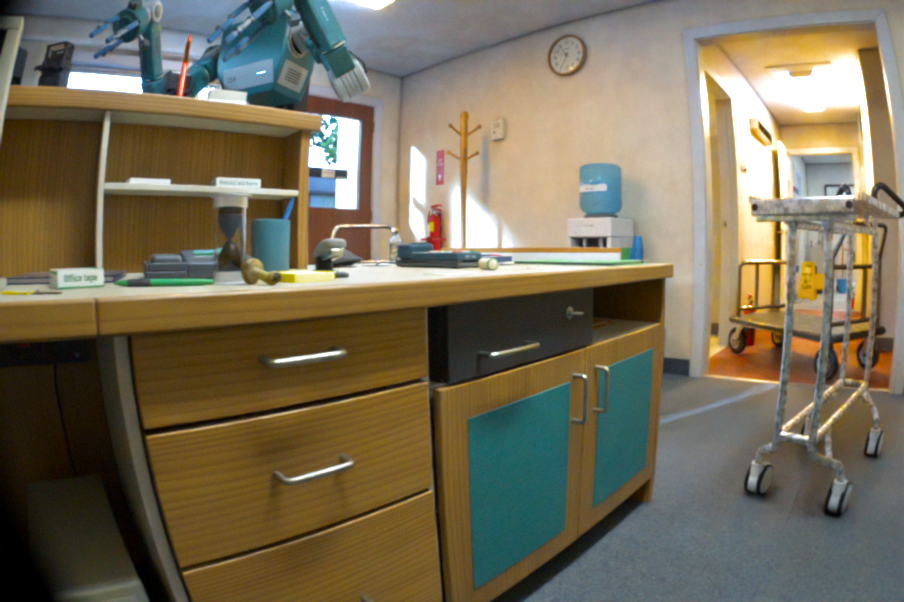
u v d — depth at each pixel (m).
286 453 0.545
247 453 0.504
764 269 4.859
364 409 0.640
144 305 0.397
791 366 3.006
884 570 0.807
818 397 1.132
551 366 0.973
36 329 0.301
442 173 4.309
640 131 3.149
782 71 3.993
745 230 4.113
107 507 0.554
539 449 0.948
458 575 0.774
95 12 2.235
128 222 0.788
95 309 0.357
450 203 4.255
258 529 0.502
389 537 0.663
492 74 3.933
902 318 2.114
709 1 2.767
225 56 0.895
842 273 8.067
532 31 3.636
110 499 0.709
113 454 0.734
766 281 4.971
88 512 0.518
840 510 1.107
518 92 3.770
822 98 4.596
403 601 0.675
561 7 3.198
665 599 0.923
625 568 1.072
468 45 3.918
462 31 3.623
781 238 5.235
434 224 4.234
